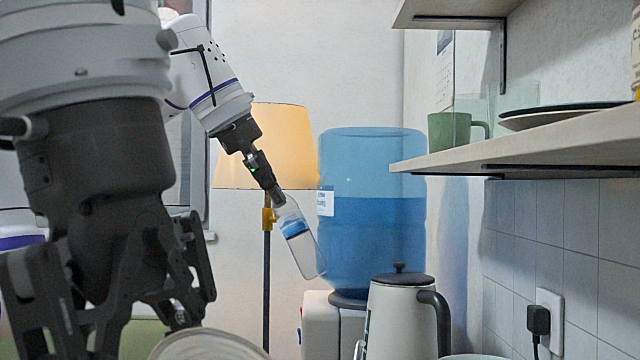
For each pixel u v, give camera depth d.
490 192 1.152
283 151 1.642
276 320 2.380
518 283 0.989
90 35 0.267
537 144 0.398
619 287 0.662
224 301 2.376
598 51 0.739
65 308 0.244
